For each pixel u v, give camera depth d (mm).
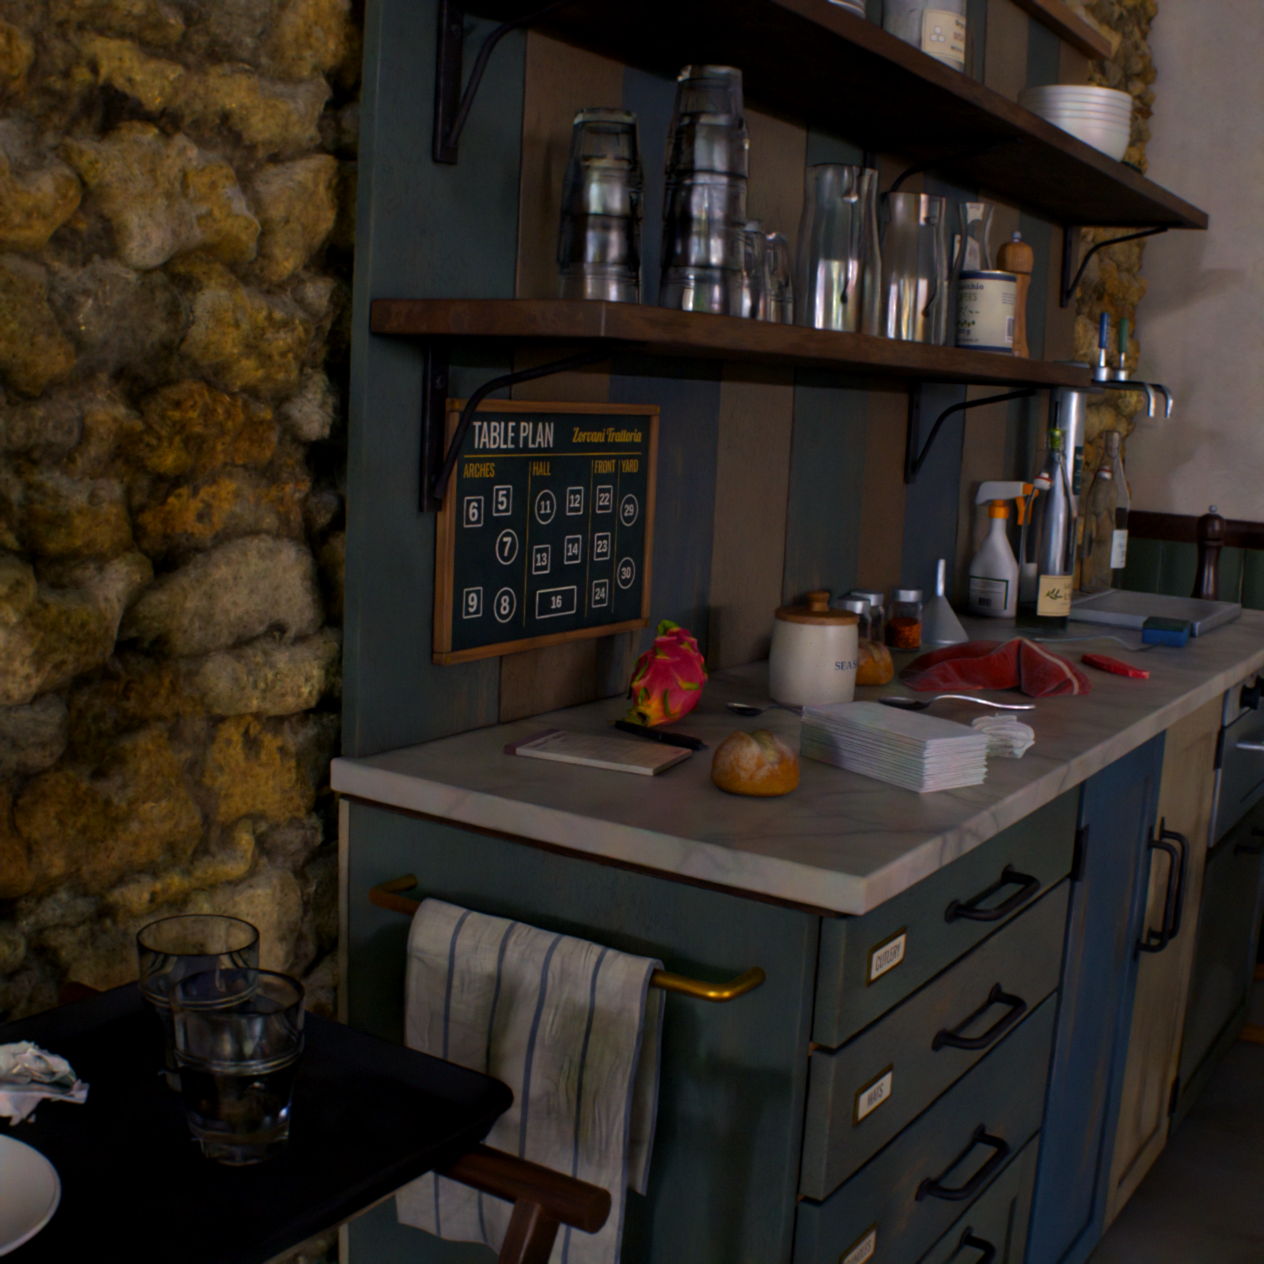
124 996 1098
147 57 1215
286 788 1447
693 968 1239
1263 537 3479
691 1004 1243
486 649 1533
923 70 1674
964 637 2273
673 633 1640
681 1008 1249
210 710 1360
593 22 1501
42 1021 1039
